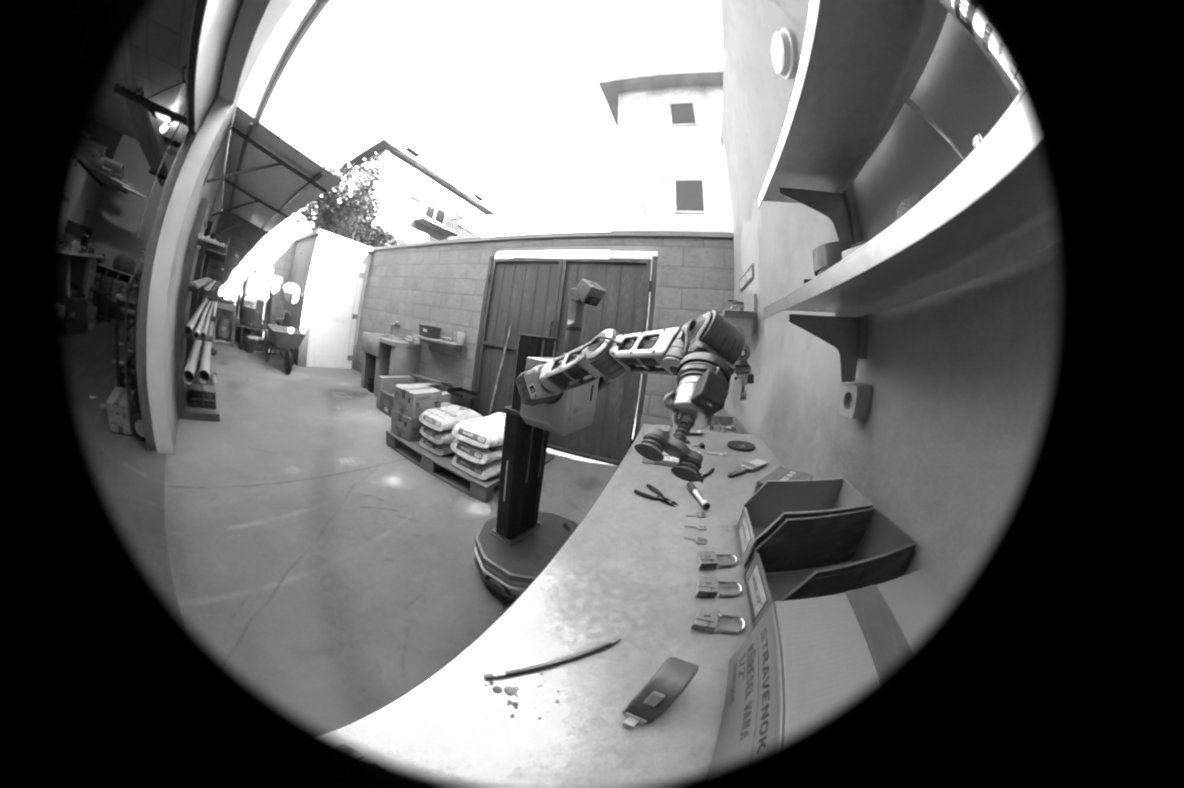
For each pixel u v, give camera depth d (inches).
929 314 7.77
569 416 38.83
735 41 46.82
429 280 154.70
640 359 21.01
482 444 70.41
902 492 5.99
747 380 37.90
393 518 46.19
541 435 46.23
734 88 62.27
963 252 3.68
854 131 11.87
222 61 16.82
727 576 10.79
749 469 27.45
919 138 6.60
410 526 45.54
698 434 45.07
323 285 154.32
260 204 96.42
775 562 9.73
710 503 21.34
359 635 13.13
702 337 13.39
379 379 117.54
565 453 109.28
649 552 14.90
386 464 69.81
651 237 108.59
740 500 20.95
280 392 87.71
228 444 36.50
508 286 132.88
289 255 169.02
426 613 23.09
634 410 98.82
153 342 17.60
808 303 18.73
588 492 77.40
